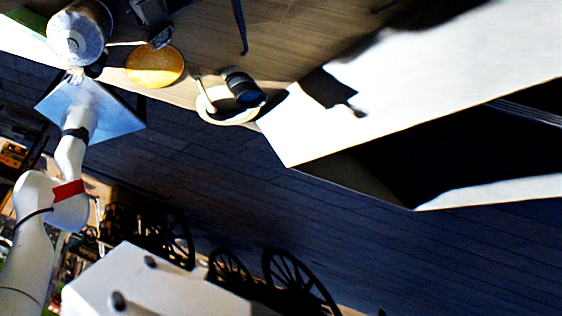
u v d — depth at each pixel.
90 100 0.663
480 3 0.153
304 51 0.248
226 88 0.310
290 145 0.257
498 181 0.193
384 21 0.204
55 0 0.310
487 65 0.142
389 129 0.177
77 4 0.240
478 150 0.208
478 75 0.144
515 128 0.193
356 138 0.197
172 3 0.179
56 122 0.854
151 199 2.759
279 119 0.283
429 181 0.230
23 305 0.281
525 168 0.183
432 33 0.171
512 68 0.133
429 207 0.225
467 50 0.152
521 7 0.136
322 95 0.239
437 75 0.162
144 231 2.439
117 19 0.299
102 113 0.694
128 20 0.294
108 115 0.691
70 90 0.660
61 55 0.268
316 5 0.213
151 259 0.076
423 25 0.178
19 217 0.410
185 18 0.266
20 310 0.276
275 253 2.499
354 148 0.302
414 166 0.244
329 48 0.237
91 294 0.059
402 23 0.192
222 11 0.246
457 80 0.152
